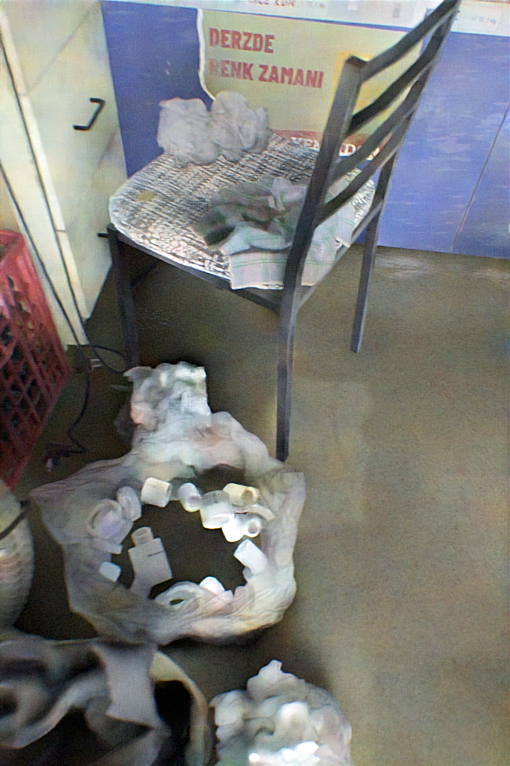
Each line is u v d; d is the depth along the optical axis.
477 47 1.168
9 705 0.580
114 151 1.339
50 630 0.967
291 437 1.221
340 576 1.043
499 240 1.534
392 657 0.962
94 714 0.567
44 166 0.992
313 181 0.672
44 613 0.983
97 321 1.404
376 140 0.742
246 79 1.272
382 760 0.872
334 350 1.377
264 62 1.239
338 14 1.147
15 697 0.585
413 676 0.946
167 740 0.663
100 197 1.280
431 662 0.960
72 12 1.022
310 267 0.857
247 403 1.271
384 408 1.277
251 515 1.048
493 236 1.526
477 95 1.243
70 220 1.129
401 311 1.467
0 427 1.041
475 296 1.513
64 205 1.086
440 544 1.088
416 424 1.254
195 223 0.886
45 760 0.537
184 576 1.031
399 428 1.246
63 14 0.987
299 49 1.209
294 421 1.246
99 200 1.276
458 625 0.998
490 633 0.992
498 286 1.541
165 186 0.958
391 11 1.132
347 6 1.134
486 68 1.197
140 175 0.977
